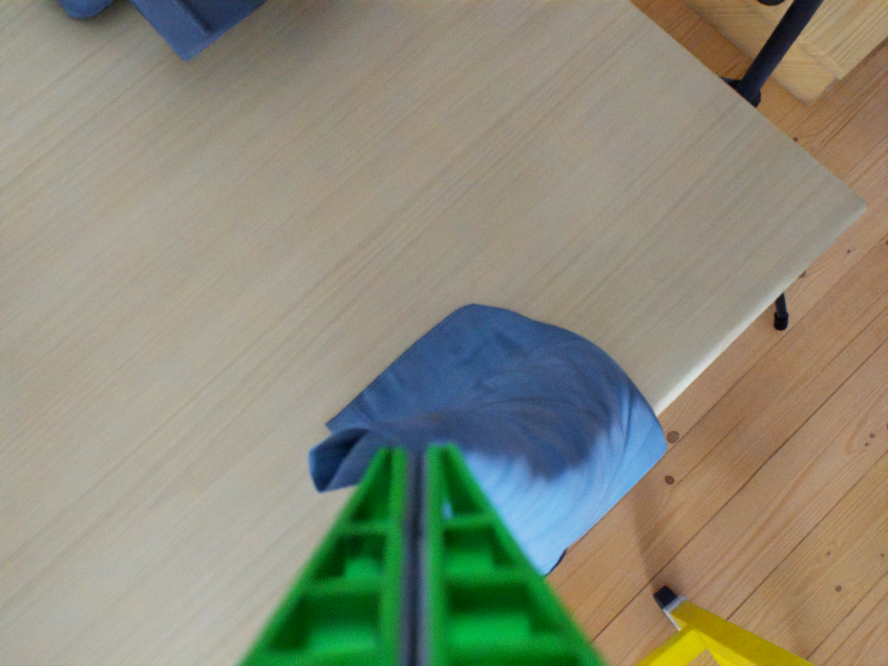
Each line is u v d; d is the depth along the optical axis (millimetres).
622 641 1141
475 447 139
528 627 80
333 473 207
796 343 1231
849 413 1203
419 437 114
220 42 398
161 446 351
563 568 1168
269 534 340
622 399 306
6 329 367
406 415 346
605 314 357
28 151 388
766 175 369
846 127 1312
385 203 374
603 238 365
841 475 1182
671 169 372
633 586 1158
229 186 379
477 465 140
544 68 387
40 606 338
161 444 352
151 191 380
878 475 1180
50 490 349
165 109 390
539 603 75
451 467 103
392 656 68
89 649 333
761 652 759
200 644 331
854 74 1333
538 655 68
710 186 369
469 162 377
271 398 354
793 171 369
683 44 1360
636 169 372
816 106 1323
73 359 362
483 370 339
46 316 368
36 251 376
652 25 390
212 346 361
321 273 367
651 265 361
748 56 1344
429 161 378
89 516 345
